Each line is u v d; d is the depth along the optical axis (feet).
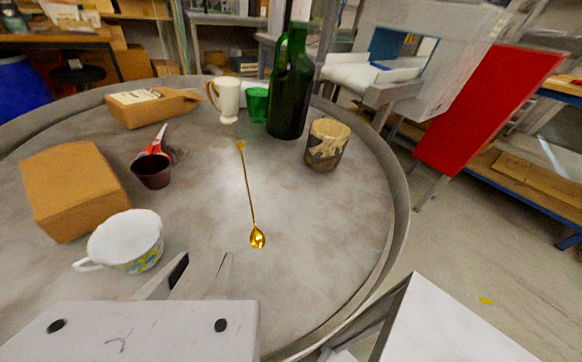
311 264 1.080
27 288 0.866
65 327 0.314
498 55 3.004
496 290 3.581
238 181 1.490
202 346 0.287
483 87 3.232
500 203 5.376
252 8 7.443
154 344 0.290
